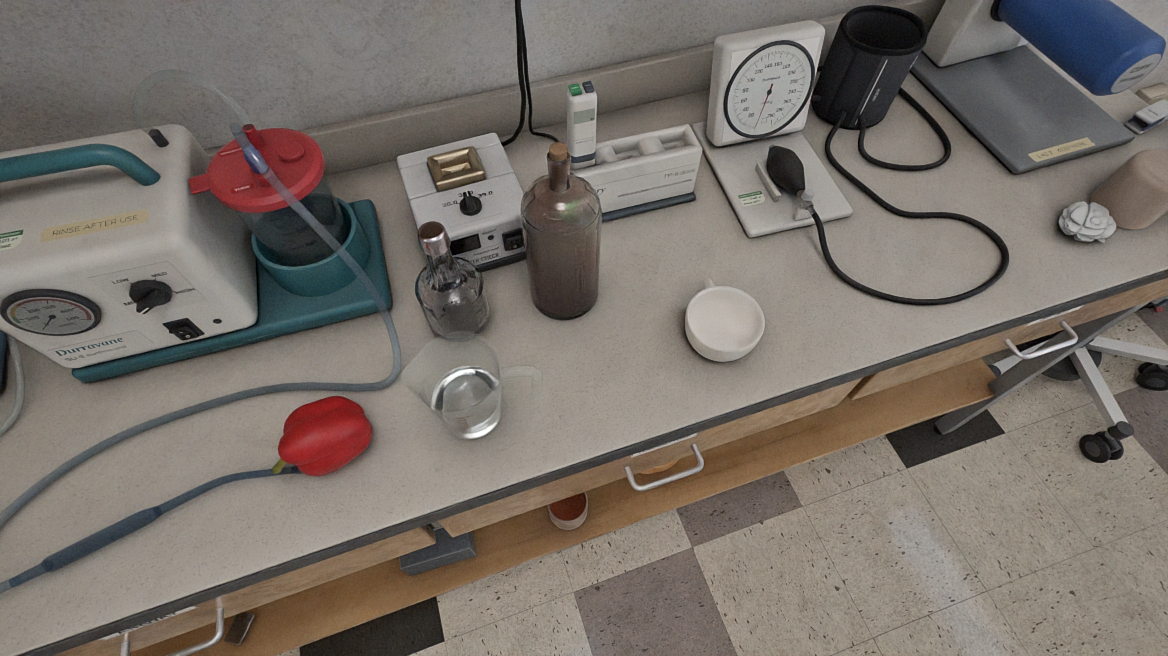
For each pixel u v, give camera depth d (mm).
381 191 878
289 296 744
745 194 857
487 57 850
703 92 999
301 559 614
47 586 600
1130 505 1505
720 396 709
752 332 724
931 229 846
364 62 798
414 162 779
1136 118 951
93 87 719
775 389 715
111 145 579
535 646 1330
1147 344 1743
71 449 673
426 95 867
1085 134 922
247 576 605
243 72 759
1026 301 783
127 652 664
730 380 721
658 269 807
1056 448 1579
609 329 757
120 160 580
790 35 801
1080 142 912
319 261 705
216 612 682
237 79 763
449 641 1335
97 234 576
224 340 716
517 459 668
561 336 751
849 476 1534
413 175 766
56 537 624
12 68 679
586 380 719
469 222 726
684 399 707
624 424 690
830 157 907
